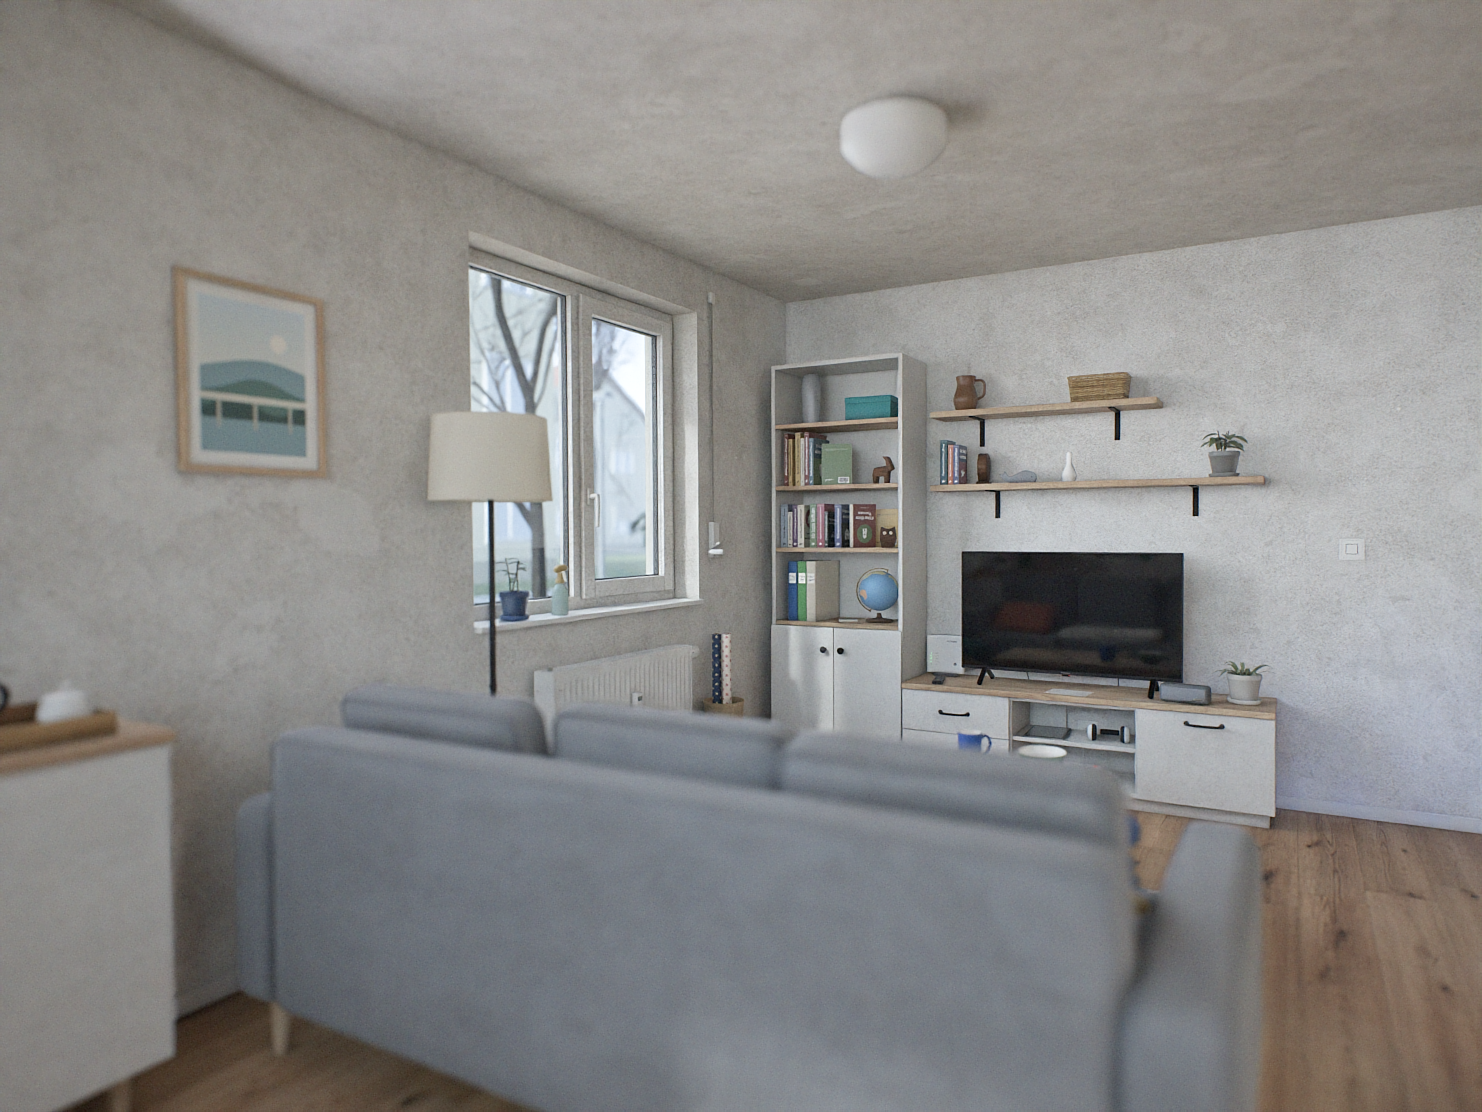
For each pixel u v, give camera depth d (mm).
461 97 2685
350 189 2775
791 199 3526
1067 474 4302
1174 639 4047
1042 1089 1259
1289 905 3007
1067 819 1384
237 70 2480
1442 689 3756
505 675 3334
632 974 1597
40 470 2098
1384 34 2383
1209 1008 1192
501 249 3391
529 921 1705
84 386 2172
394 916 1881
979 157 3139
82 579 2171
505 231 3318
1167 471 4227
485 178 3235
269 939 2101
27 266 2075
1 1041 1690
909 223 3814
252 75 2515
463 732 1984
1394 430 3812
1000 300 4574
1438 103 2776
